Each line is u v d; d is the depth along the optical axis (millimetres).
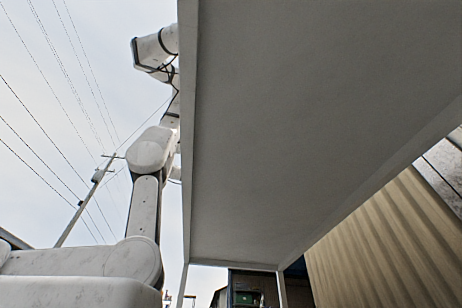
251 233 1118
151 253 565
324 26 412
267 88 511
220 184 806
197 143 653
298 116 567
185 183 746
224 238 1179
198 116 579
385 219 860
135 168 776
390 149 643
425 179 724
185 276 1350
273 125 592
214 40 437
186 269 1380
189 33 395
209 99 539
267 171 740
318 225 1026
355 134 605
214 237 1174
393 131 593
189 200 828
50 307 340
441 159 669
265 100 536
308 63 464
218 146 660
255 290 5897
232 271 6587
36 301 346
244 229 1086
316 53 448
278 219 994
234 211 953
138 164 771
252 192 838
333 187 795
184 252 1262
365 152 656
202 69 483
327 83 496
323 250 1278
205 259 1442
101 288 360
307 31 419
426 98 517
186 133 577
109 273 517
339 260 1103
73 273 506
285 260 1358
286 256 1351
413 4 385
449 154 649
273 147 655
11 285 366
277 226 1048
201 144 656
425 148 586
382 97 518
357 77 484
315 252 1348
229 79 498
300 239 1154
